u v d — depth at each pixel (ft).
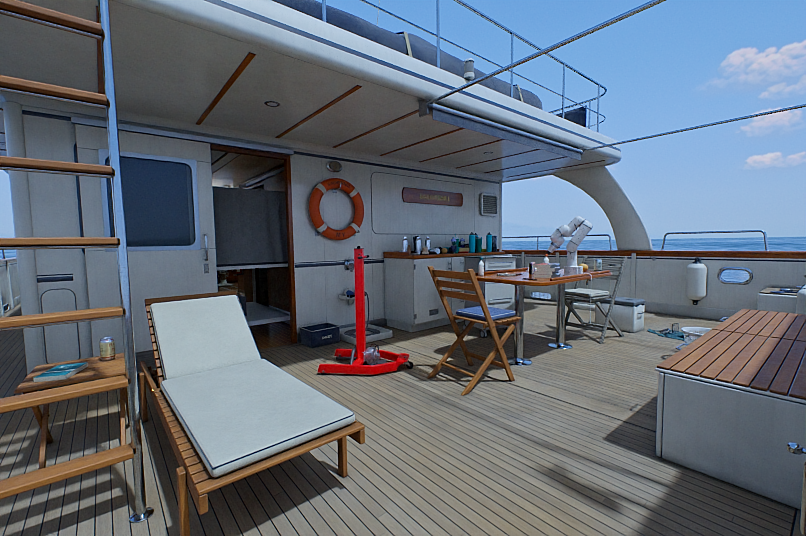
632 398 7.875
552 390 8.352
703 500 4.778
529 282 8.944
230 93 8.371
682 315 16.133
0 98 8.401
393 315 14.707
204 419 4.705
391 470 5.516
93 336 9.182
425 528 4.386
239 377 6.185
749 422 4.893
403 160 15.256
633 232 17.331
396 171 15.165
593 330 12.460
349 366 9.445
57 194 8.757
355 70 7.356
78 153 8.846
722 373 5.334
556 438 6.333
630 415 7.106
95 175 4.550
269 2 6.329
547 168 17.663
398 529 4.377
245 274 20.151
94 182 9.057
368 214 14.391
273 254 13.187
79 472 4.222
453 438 6.387
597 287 18.865
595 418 7.019
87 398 8.340
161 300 7.501
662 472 5.364
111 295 9.369
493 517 4.543
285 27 6.438
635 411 7.278
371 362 9.916
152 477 5.441
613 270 12.745
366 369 9.383
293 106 9.220
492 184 19.205
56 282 8.818
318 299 13.203
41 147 8.549
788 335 7.330
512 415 7.195
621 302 13.594
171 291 10.195
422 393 8.315
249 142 11.458
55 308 8.814
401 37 10.761
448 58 11.975
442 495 4.953
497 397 8.036
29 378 5.780
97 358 6.769
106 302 9.312
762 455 4.813
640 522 4.424
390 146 13.181
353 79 7.760
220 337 7.228
